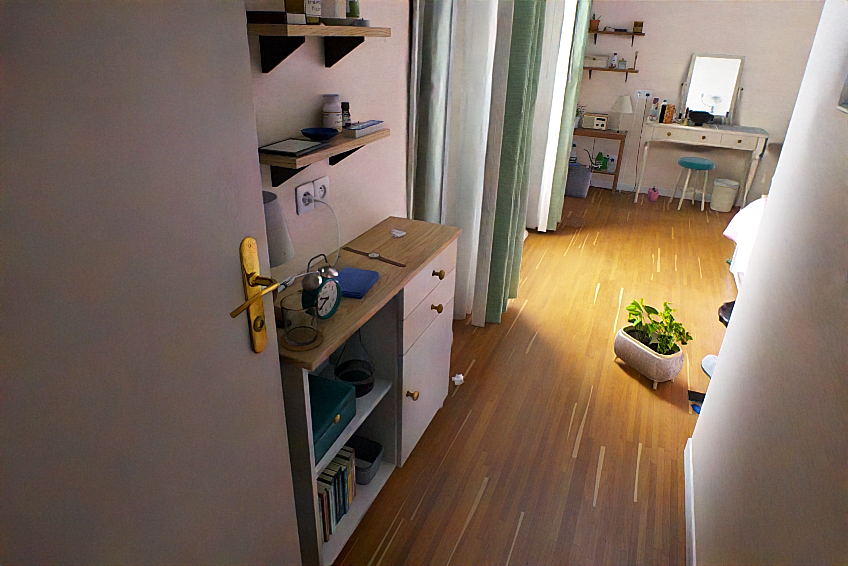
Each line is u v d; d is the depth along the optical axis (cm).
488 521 173.5
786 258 129.3
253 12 111.1
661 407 229.9
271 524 111.0
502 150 244.6
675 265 374.5
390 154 193.8
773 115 476.5
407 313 160.6
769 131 482.6
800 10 439.7
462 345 270.4
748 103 480.5
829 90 120.8
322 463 135.8
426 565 158.3
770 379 122.3
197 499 86.6
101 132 59.0
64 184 56.1
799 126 140.5
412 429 187.2
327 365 175.1
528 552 163.3
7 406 54.4
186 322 77.2
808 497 88.1
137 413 71.4
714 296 331.3
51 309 57.2
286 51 118.7
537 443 207.5
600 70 501.6
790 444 101.4
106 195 61.1
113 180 61.6
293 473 130.4
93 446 65.5
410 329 165.7
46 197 54.5
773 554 97.5
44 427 58.8
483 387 239.1
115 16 57.9
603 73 517.7
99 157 59.4
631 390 240.4
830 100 118.8
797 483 94.0
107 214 61.7
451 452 201.6
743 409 139.4
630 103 505.4
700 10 467.3
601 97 526.8
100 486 67.6
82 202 58.4
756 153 455.7
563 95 371.0
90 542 67.5
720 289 340.9
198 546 89.0
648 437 212.3
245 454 97.5
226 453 91.9
